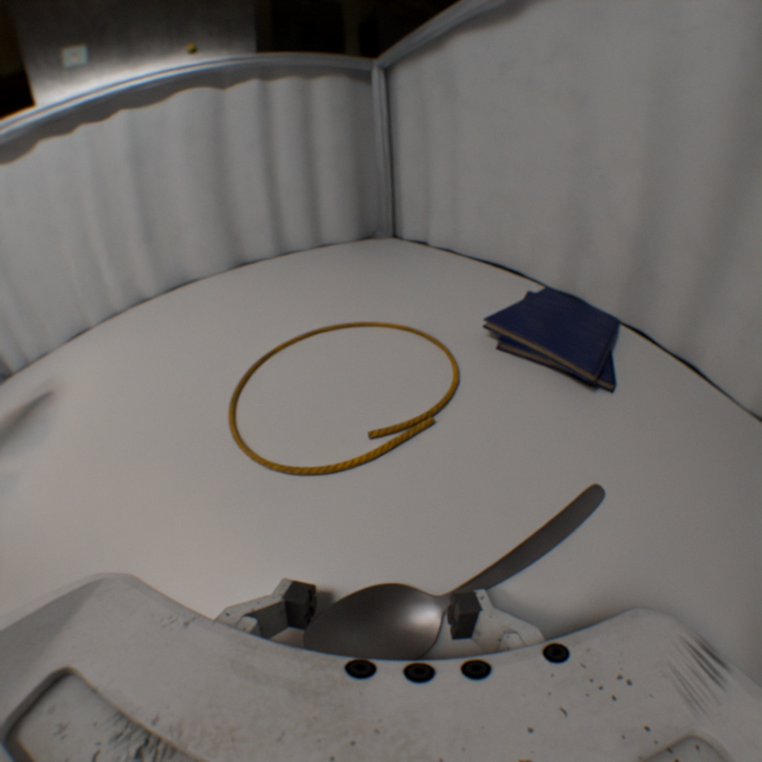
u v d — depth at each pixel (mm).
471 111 368
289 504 140
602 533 100
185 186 465
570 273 377
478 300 360
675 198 157
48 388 245
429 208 629
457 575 103
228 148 476
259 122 460
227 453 169
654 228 205
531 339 231
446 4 629
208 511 131
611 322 262
